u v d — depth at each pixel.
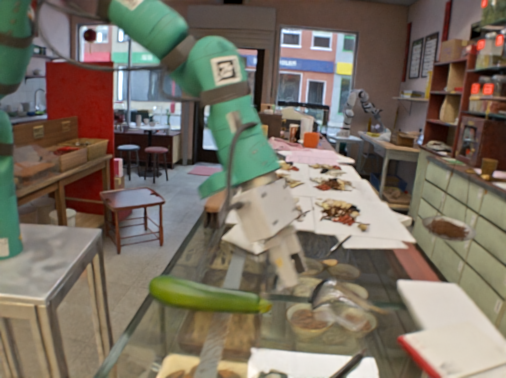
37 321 0.609
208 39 0.445
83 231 0.900
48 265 0.711
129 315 1.970
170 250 2.849
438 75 3.376
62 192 2.315
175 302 0.537
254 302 0.544
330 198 1.177
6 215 0.698
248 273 1.029
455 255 2.259
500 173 2.336
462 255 2.164
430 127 3.537
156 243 2.954
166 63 0.471
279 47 5.341
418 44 4.471
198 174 5.337
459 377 0.395
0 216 0.688
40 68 4.902
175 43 0.464
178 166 5.818
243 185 0.467
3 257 0.710
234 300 0.545
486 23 2.423
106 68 0.454
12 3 0.441
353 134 5.531
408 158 3.752
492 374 0.406
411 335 0.478
